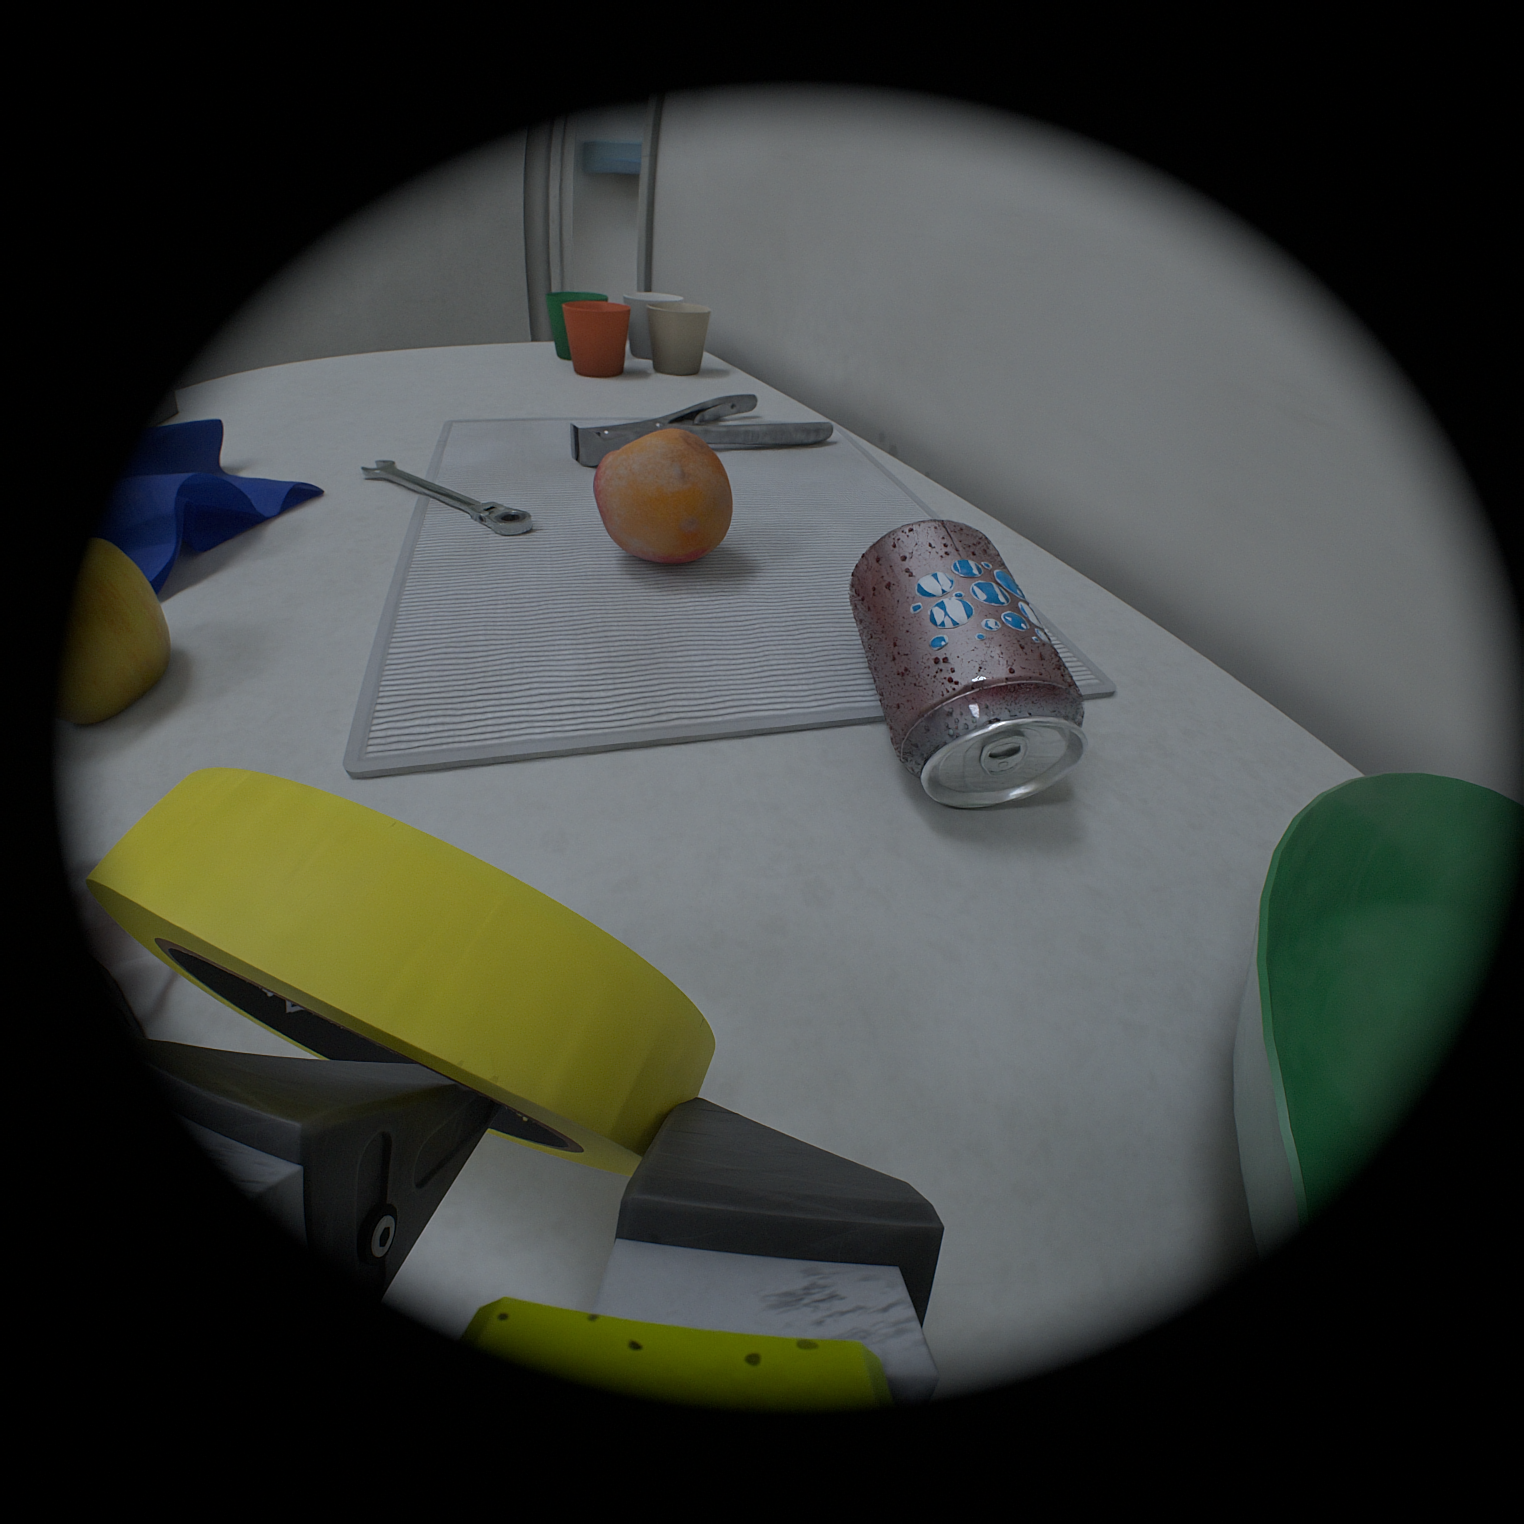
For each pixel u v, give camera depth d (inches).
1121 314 13.29
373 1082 2.62
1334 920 6.99
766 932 7.42
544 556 12.78
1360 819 6.57
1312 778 10.93
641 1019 3.34
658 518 11.32
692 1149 2.46
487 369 23.72
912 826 8.91
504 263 55.09
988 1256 5.17
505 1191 5.12
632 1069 3.21
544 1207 5.07
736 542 14.23
